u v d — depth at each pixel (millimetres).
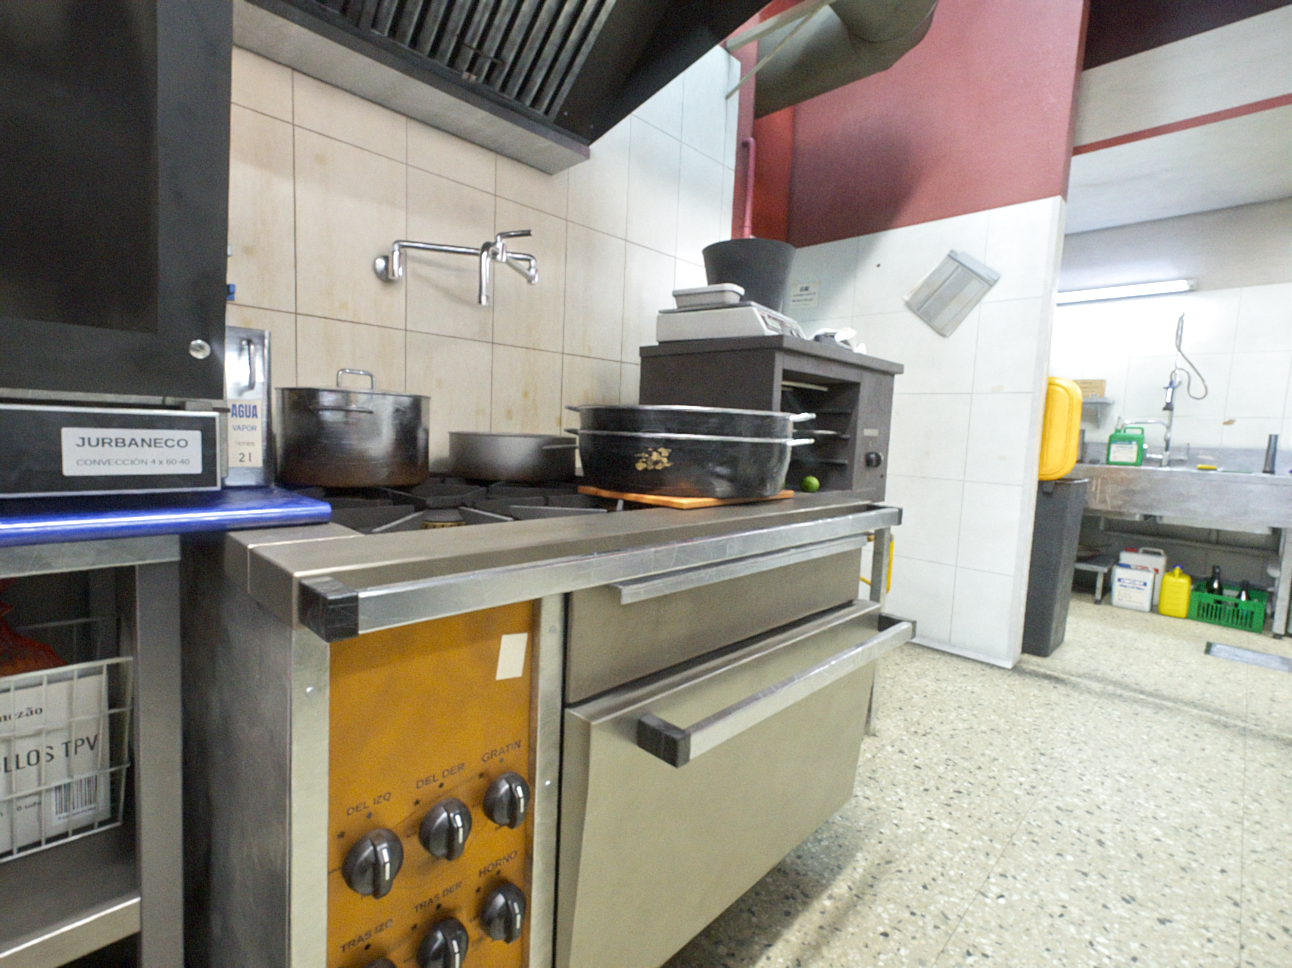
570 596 725
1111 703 2385
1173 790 1802
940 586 2918
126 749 823
